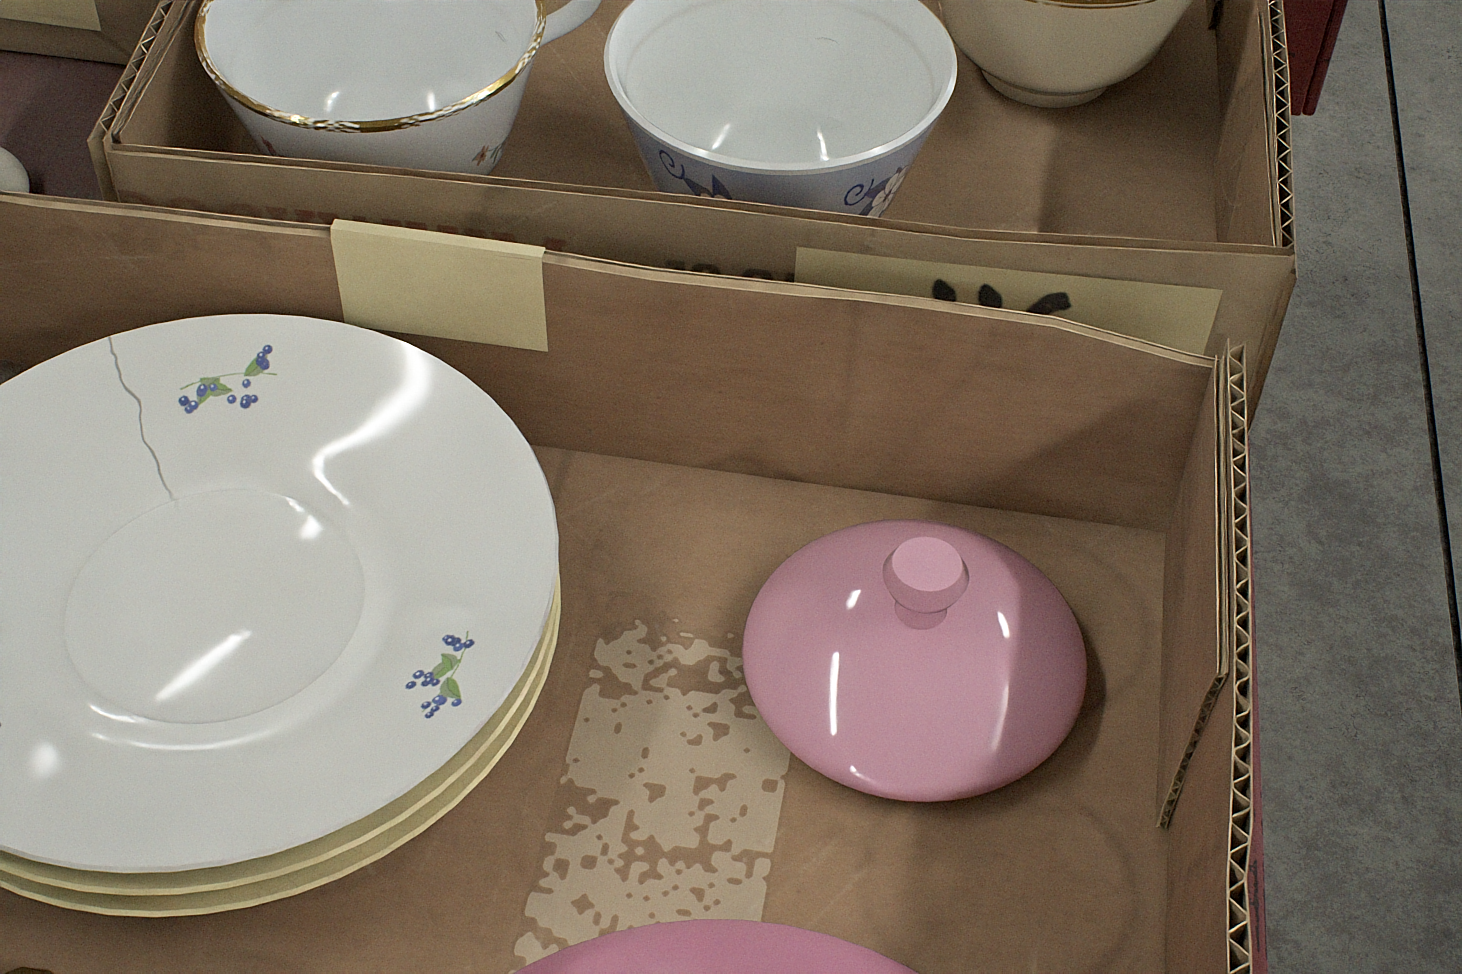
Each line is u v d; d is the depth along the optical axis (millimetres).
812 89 539
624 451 476
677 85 528
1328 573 1489
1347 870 1319
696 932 390
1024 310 466
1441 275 1713
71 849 364
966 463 460
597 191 461
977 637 417
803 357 444
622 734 425
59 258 459
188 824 371
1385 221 1759
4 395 438
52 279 465
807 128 542
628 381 459
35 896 373
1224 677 372
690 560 457
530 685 408
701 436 468
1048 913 398
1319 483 1549
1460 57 1923
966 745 407
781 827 410
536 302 445
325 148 483
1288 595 1474
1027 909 399
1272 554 1500
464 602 410
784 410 457
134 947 389
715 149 539
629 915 396
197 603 419
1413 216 1764
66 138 559
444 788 382
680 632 443
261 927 392
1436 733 1394
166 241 450
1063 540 463
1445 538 1520
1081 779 420
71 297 468
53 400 440
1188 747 392
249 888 376
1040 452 453
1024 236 454
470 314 451
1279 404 1605
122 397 444
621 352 452
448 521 426
